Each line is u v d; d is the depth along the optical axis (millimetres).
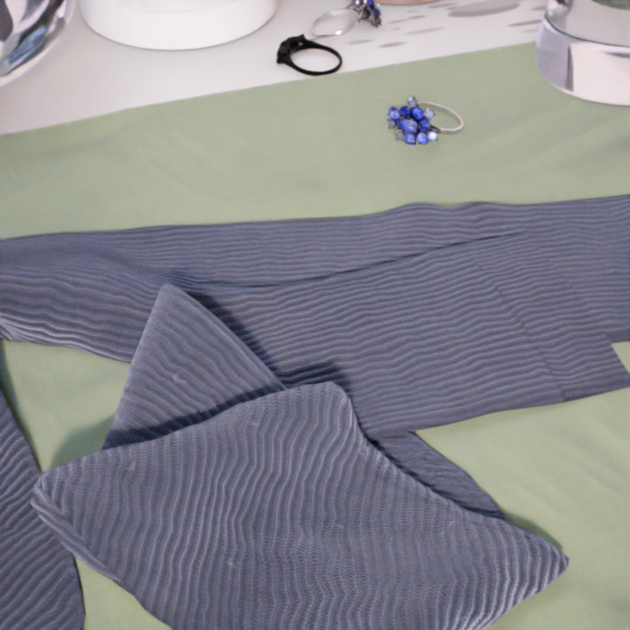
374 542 370
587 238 475
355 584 357
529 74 558
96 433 413
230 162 514
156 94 551
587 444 410
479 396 415
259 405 381
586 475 401
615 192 501
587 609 364
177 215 490
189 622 352
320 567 363
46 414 419
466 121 533
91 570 375
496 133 528
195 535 360
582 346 432
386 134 527
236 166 512
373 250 469
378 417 407
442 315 439
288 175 508
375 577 358
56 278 431
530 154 518
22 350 439
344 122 533
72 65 567
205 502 365
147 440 389
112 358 433
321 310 441
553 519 389
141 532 353
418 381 421
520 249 463
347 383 420
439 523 374
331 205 495
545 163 514
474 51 571
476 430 414
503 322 436
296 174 508
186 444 368
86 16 586
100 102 546
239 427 375
